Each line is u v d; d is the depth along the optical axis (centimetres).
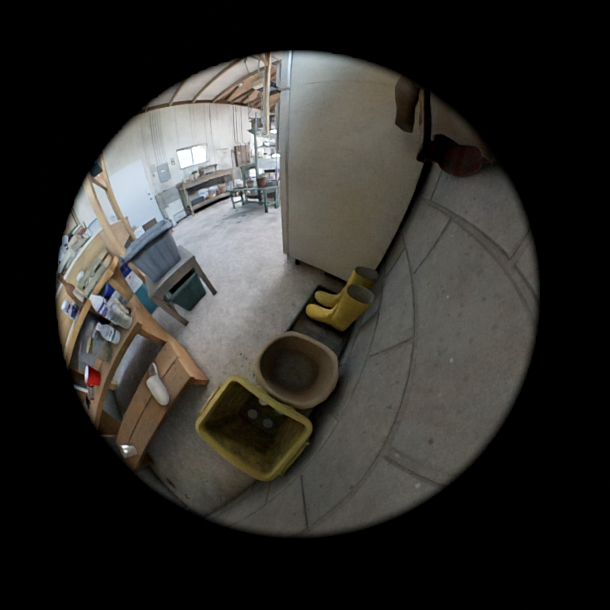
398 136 14.3
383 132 16.2
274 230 140.6
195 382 40.6
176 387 30.5
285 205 65.7
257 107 118.7
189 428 30.3
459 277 10.0
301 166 43.6
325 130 25.1
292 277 96.1
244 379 32.1
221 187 230.5
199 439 28.0
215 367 55.7
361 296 50.9
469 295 7.4
